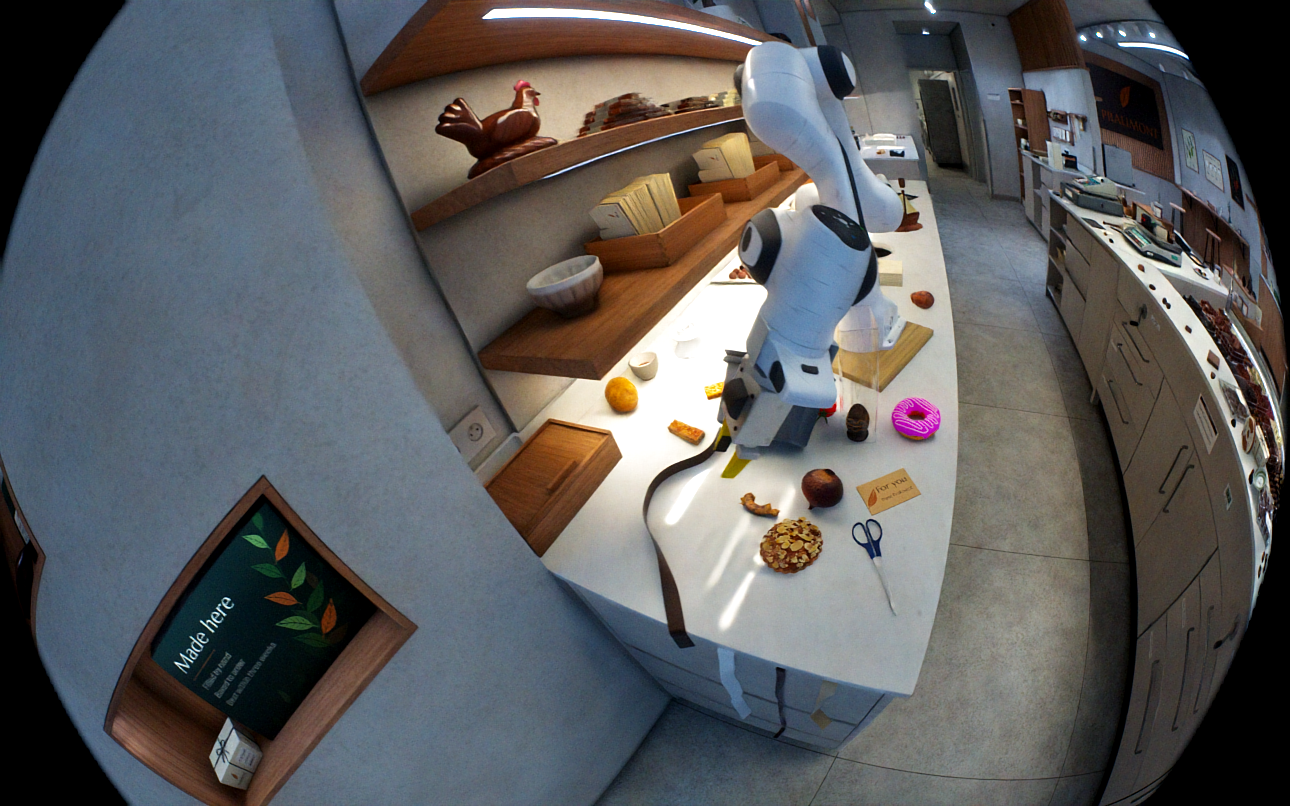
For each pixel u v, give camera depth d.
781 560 0.598
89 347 0.135
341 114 0.512
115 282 0.156
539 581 0.716
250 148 0.262
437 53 0.500
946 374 0.791
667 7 0.678
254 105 0.243
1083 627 0.710
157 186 0.173
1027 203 3.181
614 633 0.888
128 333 0.184
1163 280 0.655
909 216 1.511
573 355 0.684
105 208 0.114
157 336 0.219
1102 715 0.388
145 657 0.219
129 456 0.192
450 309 0.788
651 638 0.743
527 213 0.890
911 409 0.725
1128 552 0.751
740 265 1.556
